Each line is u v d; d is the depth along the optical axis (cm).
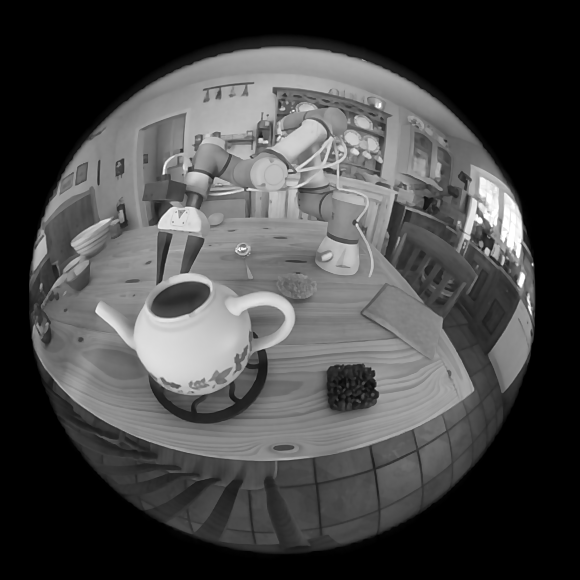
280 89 113.7
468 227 115.7
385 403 22.5
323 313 37.1
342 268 47.5
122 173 159.3
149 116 110.9
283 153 26.7
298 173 163.0
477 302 137.5
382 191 173.1
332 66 63.6
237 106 138.2
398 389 24.1
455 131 78.3
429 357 28.1
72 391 14.3
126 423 15.9
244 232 68.7
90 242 48.8
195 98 114.9
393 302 40.3
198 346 15.0
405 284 48.7
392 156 183.2
